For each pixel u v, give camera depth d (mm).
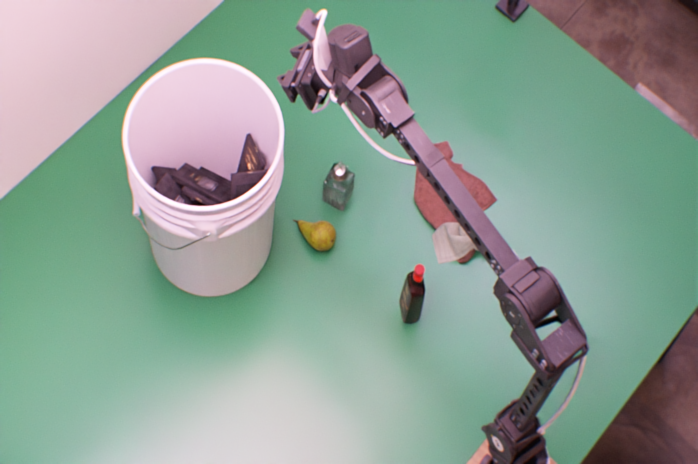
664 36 3803
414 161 1948
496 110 2693
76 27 2368
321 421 2342
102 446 2292
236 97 2321
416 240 2534
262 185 2145
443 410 2368
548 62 2762
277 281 2470
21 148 2465
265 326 2424
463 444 2340
